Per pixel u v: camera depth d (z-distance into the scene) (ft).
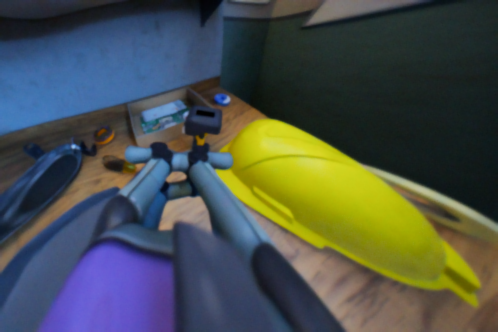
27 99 1.413
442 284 0.673
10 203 1.015
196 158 0.259
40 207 0.875
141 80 1.959
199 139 1.167
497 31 1.559
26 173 1.120
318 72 2.080
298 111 2.420
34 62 1.279
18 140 1.582
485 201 1.835
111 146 1.526
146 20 1.617
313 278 0.685
